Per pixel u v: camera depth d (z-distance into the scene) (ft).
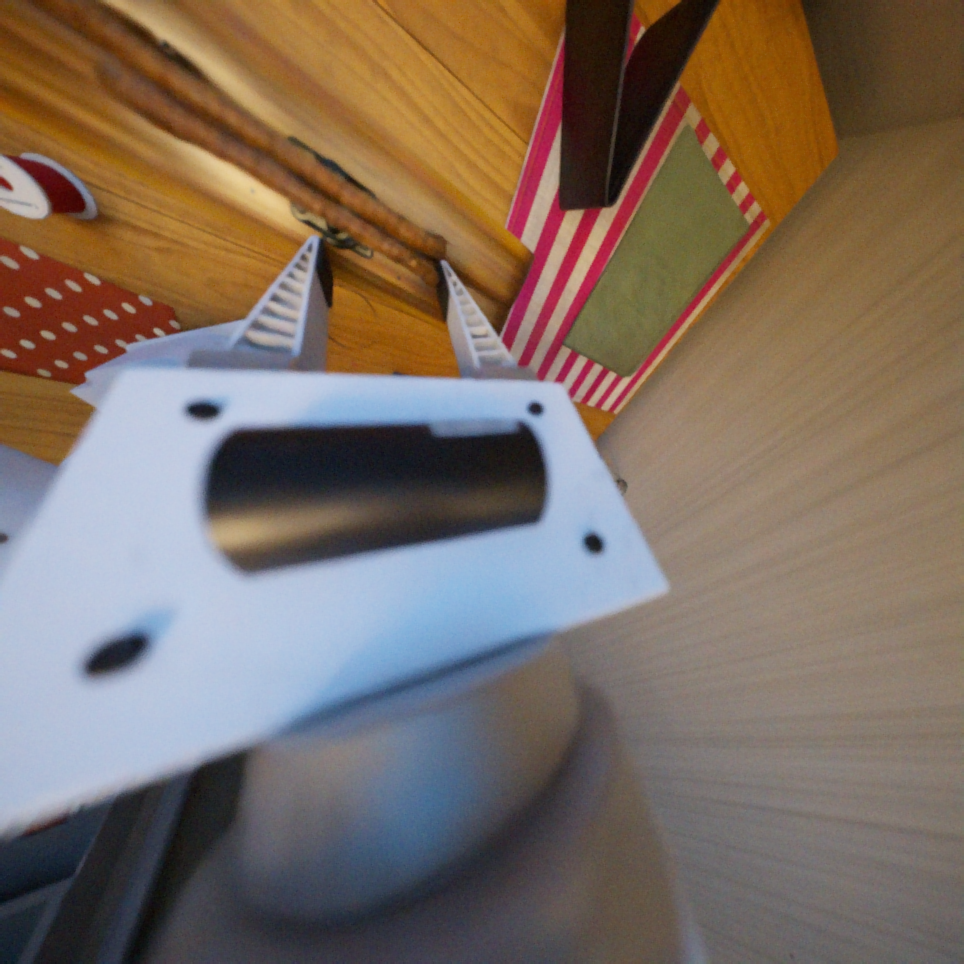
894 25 0.707
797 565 1.003
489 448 0.169
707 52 0.700
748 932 1.025
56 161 0.573
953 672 0.726
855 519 0.895
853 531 0.897
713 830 1.148
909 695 0.780
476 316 0.400
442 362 1.134
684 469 1.395
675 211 0.928
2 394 0.832
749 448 1.164
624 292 1.094
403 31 0.568
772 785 1.006
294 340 0.277
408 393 0.238
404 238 0.336
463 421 0.186
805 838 0.924
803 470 1.013
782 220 1.139
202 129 0.238
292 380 0.213
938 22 0.668
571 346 1.218
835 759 0.885
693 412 1.383
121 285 0.729
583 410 1.586
